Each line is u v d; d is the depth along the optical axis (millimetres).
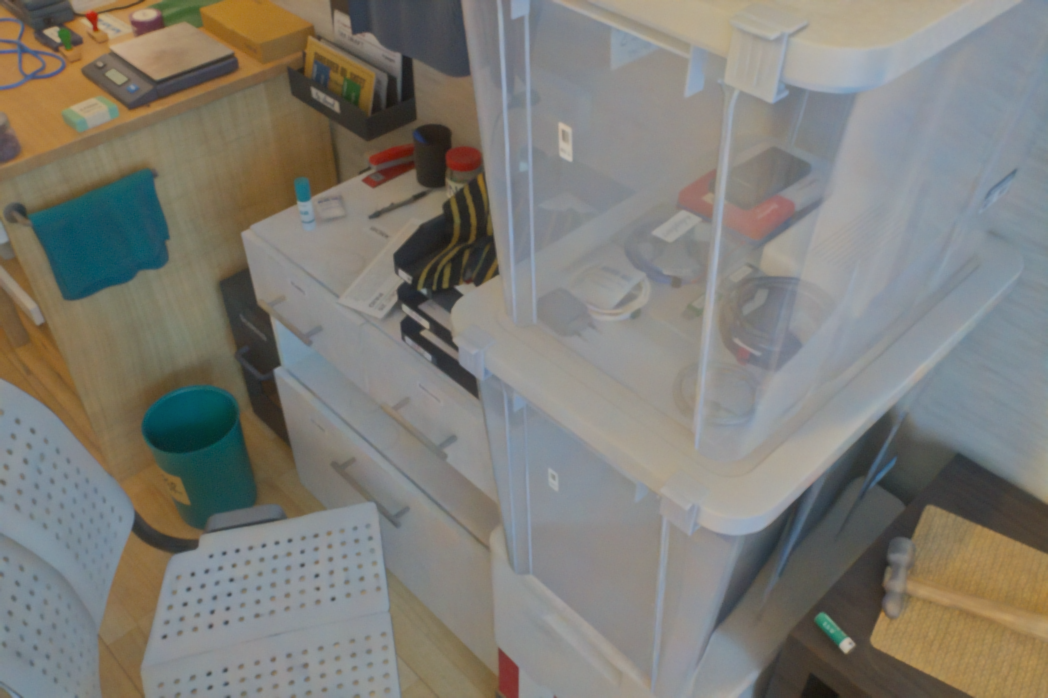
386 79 1814
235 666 1441
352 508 1622
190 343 2161
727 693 1171
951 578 1129
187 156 1916
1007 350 1183
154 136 1844
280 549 1571
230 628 1489
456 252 1374
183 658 1462
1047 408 1181
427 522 1700
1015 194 1082
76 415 2251
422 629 1947
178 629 1495
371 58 1873
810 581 1288
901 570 1106
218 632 1486
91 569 1362
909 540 1132
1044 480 1234
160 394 2174
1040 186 1057
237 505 2110
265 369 2117
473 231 1402
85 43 2008
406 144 1831
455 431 1437
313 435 1932
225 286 2056
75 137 1730
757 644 1219
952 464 1262
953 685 1033
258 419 2372
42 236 1709
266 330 1989
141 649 1914
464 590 1726
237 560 1562
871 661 1055
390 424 1809
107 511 1433
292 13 2012
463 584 1716
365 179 1806
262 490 2209
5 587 1155
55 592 1240
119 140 1797
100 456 2283
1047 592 1116
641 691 1198
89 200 1742
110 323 1986
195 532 2122
